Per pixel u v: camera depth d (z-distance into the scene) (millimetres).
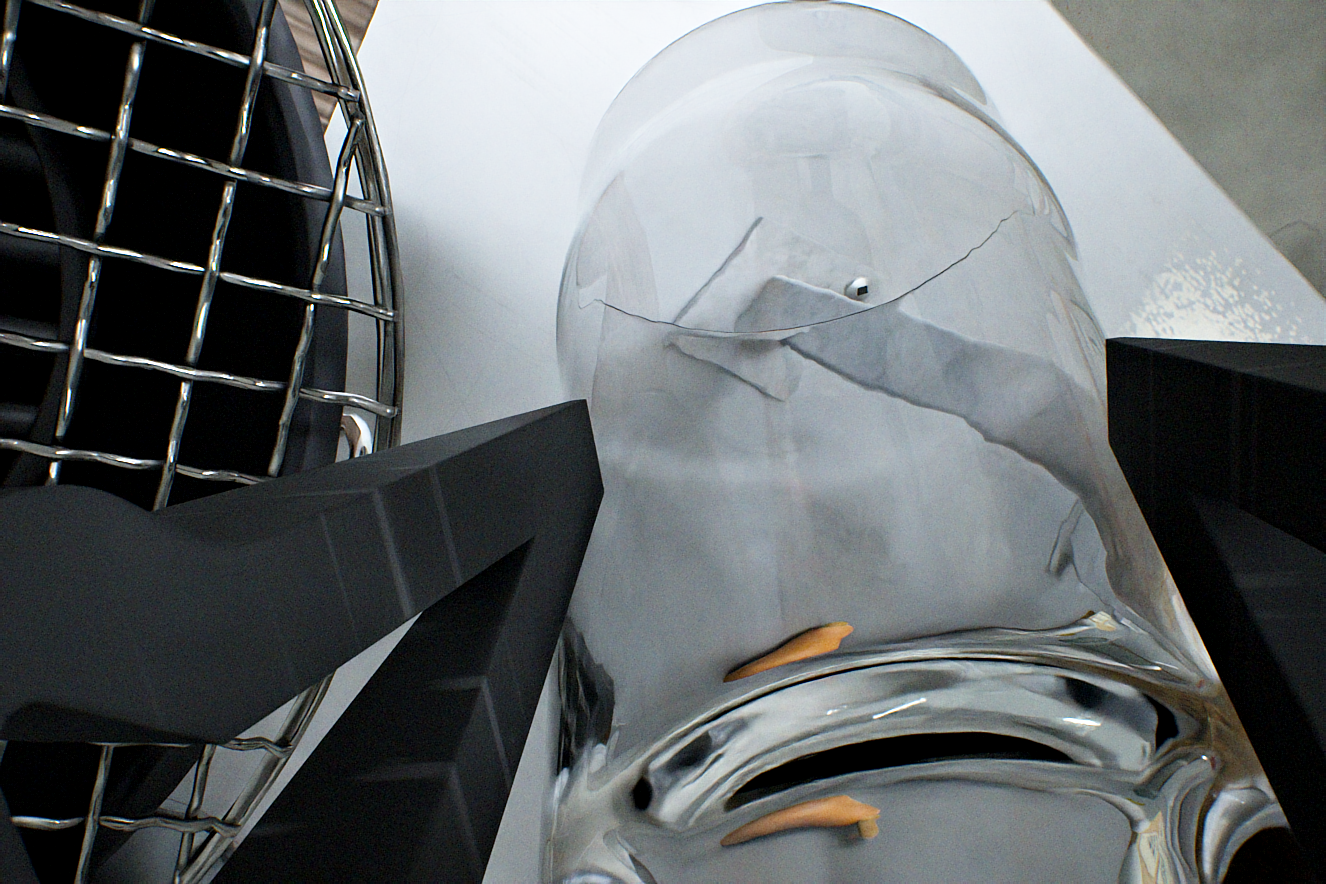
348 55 162
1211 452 82
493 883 391
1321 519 67
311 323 168
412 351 326
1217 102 1609
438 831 81
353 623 73
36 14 205
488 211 323
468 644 93
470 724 87
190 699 58
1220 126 1624
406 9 299
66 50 205
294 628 67
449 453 88
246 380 167
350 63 163
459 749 85
